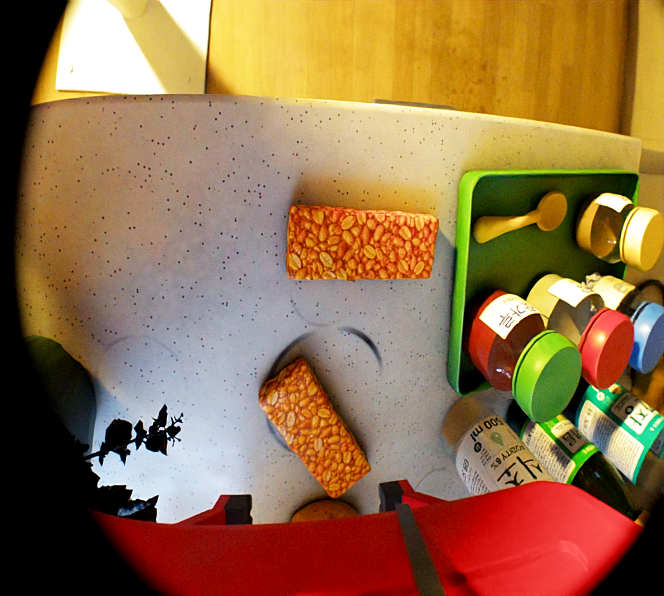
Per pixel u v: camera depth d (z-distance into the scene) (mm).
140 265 199
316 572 76
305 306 244
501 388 270
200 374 227
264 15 914
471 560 77
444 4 1088
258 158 211
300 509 283
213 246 213
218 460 246
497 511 98
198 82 881
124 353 206
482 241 271
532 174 264
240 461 253
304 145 219
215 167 203
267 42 933
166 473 233
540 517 91
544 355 218
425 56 1105
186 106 190
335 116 222
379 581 72
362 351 269
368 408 284
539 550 77
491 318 262
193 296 215
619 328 241
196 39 855
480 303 282
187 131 193
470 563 76
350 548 86
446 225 271
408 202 255
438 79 1139
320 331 252
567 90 1350
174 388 222
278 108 209
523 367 226
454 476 345
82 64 760
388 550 84
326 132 222
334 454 264
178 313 213
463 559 78
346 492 297
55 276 180
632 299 453
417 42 1085
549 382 221
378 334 271
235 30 897
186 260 208
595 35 1347
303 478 277
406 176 249
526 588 66
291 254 218
